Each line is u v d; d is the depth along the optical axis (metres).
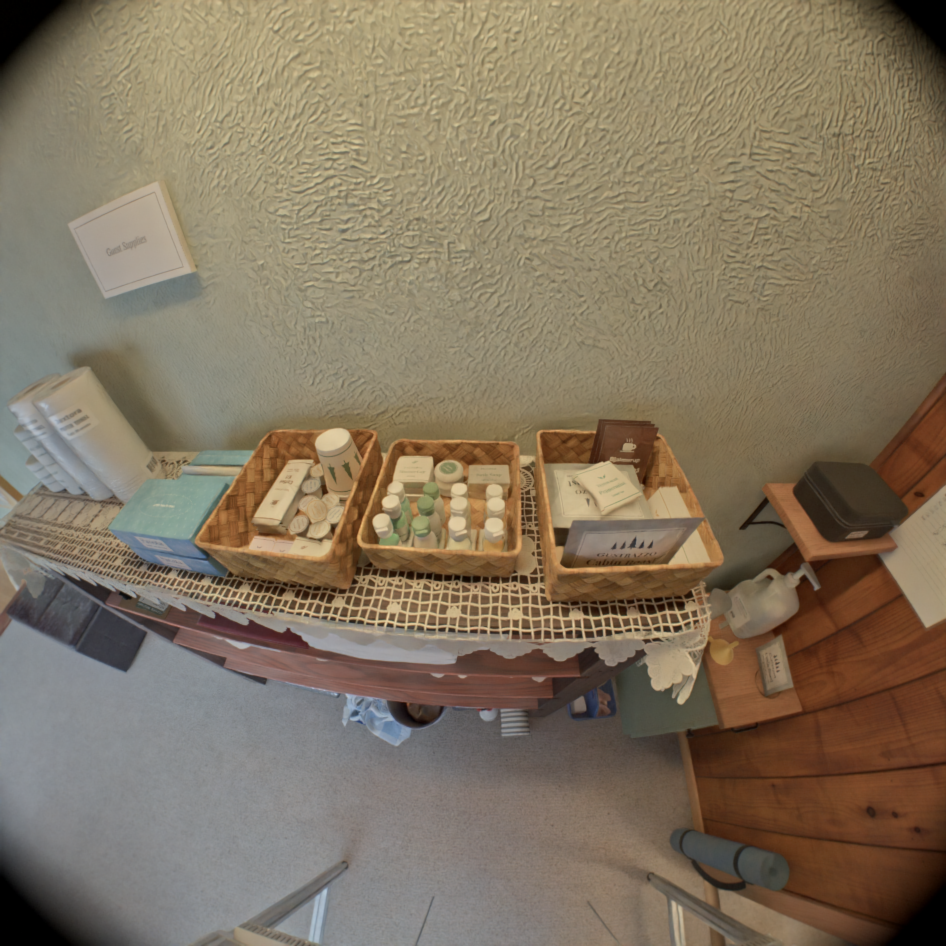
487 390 0.516
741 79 0.200
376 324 0.442
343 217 0.339
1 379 0.478
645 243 0.344
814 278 0.331
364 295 0.412
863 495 0.467
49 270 0.331
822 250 0.303
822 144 0.220
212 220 0.325
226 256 0.362
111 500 0.543
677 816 0.996
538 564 0.458
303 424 0.577
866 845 0.355
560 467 0.500
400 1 0.181
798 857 0.499
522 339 0.452
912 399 0.429
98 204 0.281
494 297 0.411
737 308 0.383
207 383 0.512
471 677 0.929
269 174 0.295
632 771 1.162
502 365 0.483
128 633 1.415
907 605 0.445
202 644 0.948
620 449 0.497
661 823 0.986
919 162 0.192
